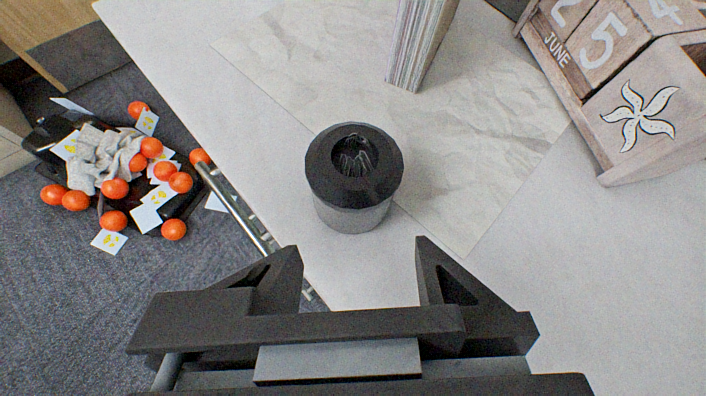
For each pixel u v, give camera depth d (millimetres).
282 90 272
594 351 204
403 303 208
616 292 221
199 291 88
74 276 1043
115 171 1049
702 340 212
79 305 1009
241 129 254
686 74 188
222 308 84
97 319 997
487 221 235
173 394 69
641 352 206
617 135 234
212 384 77
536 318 210
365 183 168
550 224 239
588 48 243
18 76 1308
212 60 281
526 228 236
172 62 277
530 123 276
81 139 1084
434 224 231
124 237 1103
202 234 1129
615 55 225
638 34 208
